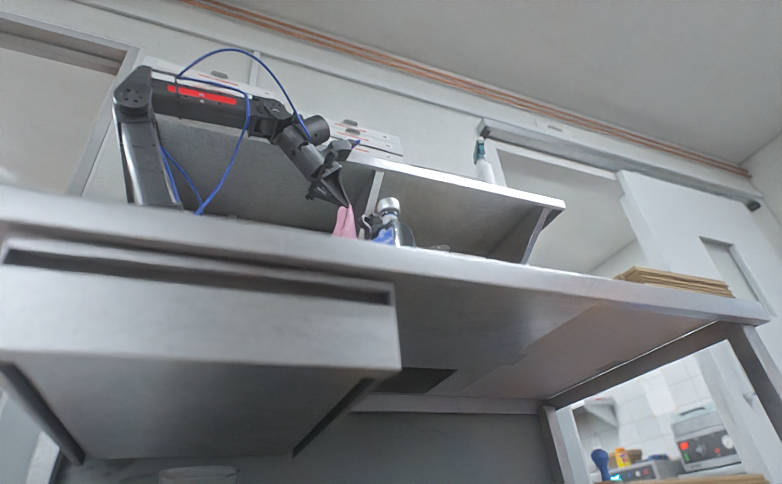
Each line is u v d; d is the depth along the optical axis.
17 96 2.209
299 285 0.578
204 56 0.834
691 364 3.240
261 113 0.907
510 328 0.893
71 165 2.605
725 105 2.668
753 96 2.629
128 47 1.559
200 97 0.867
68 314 0.431
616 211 3.475
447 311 0.801
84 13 1.567
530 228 1.441
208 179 1.205
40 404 0.576
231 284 0.543
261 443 0.855
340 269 0.569
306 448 0.897
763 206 2.911
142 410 0.616
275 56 1.818
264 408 0.661
